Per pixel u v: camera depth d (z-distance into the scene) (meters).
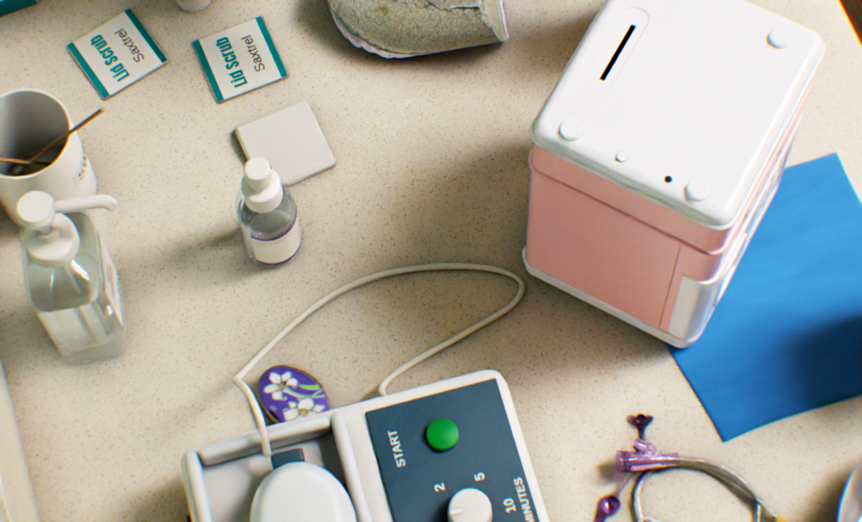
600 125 0.897
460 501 0.925
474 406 0.964
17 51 1.142
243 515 0.943
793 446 1.013
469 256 1.070
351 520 0.912
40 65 1.137
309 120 1.104
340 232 1.079
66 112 1.030
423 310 1.056
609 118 0.899
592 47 0.917
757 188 0.923
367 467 0.953
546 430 1.021
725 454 1.012
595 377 1.034
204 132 1.112
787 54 0.911
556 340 1.045
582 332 1.046
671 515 0.998
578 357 1.040
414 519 0.938
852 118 1.101
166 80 1.129
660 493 1.003
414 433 0.958
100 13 1.152
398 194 1.089
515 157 1.097
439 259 1.070
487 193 1.087
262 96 1.122
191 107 1.120
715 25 0.920
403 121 1.111
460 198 1.087
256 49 1.134
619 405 1.026
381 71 1.127
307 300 1.061
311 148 1.096
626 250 0.959
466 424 0.960
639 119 0.898
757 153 0.887
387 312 1.056
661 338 1.037
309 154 1.094
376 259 1.071
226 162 1.102
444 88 1.120
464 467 0.950
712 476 1.007
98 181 1.100
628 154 0.890
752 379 1.030
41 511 1.011
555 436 1.020
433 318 1.053
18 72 1.135
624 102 0.903
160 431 1.029
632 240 0.944
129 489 1.015
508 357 1.041
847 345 1.037
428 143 1.103
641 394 1.029
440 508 0.940
